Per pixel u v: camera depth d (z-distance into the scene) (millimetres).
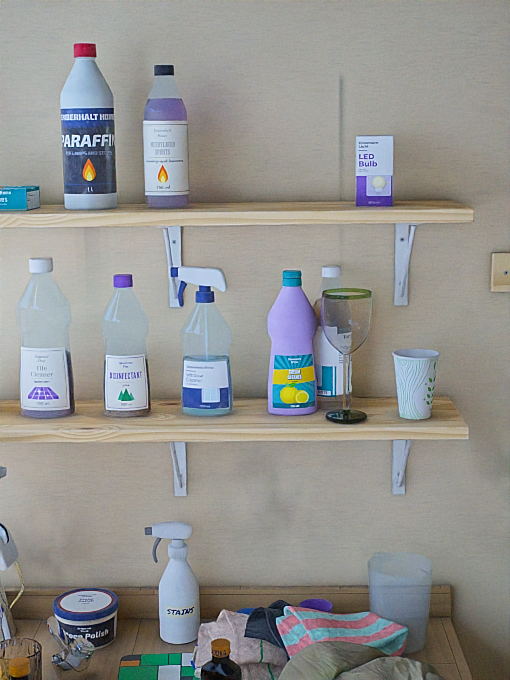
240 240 2028
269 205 1922
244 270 2038
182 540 2034
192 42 1963
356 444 2097
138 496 2122
